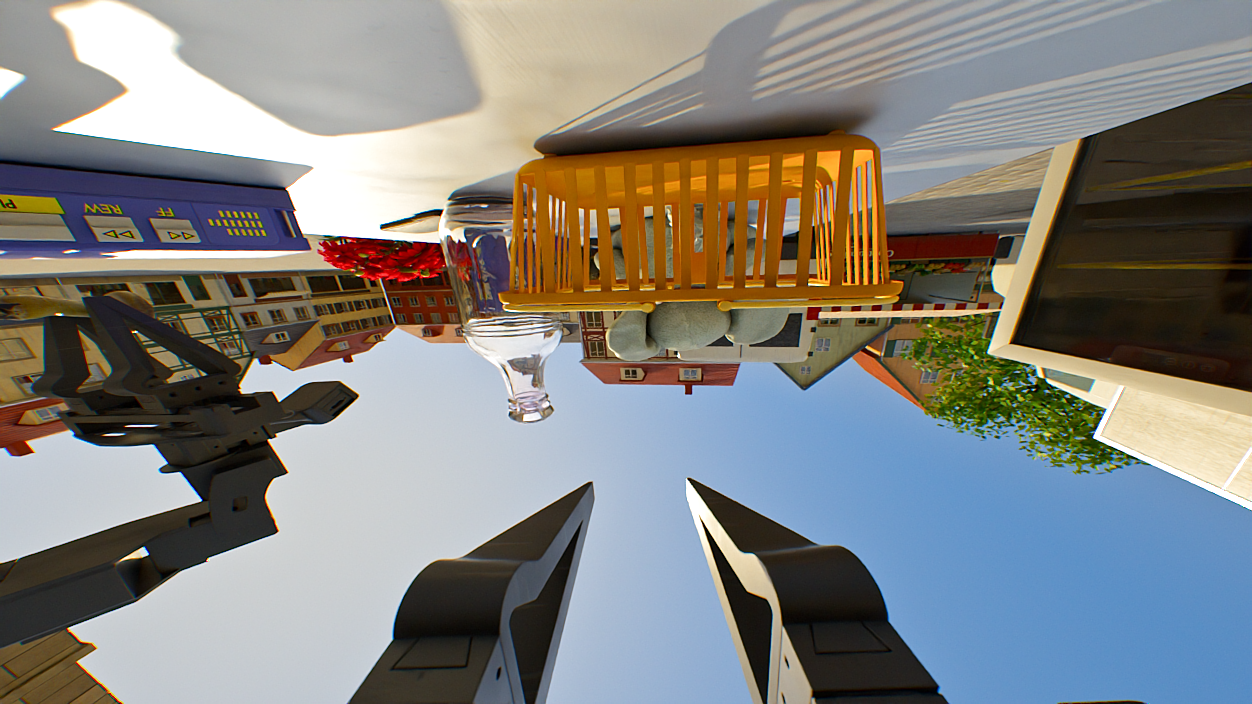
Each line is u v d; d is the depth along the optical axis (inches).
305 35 3.06
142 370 8.79
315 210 11.28
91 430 10.56
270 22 2.89
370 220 13.82
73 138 5.04
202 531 10.47
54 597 8.34
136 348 8.92
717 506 4.63
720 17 3.02
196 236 7.22
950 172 9.18
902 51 3.63
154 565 10.45
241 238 7.84
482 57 3.47
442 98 4.26
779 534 3.87
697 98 4.51
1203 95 4.98
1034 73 4.18
